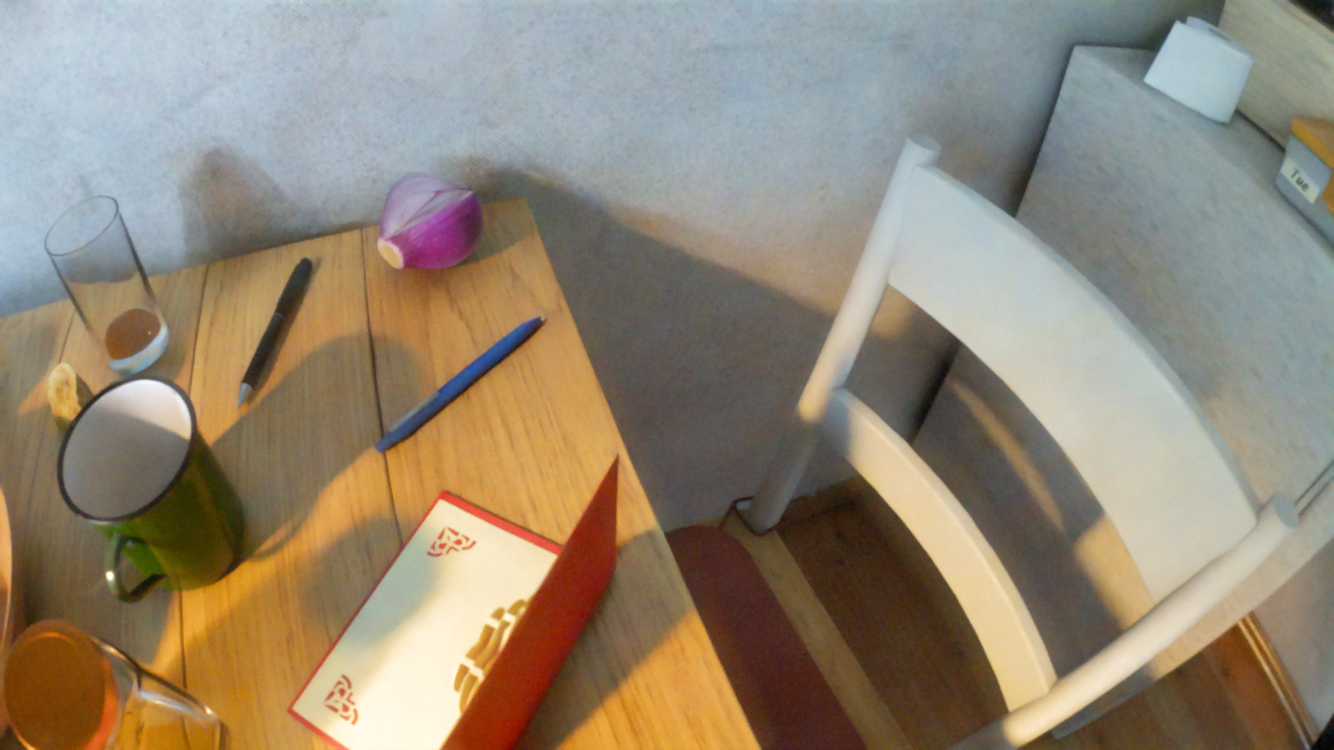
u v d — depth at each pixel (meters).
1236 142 0.545
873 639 1.015
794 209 0.714
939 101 0.686
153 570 0.275
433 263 0.468
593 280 0.682
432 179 0.493
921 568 1.111
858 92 0.643
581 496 0.372
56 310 0.440
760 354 0.851
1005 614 0.409
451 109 0.519
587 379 0.432
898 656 0.990
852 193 0.728
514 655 0.223
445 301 0.476
